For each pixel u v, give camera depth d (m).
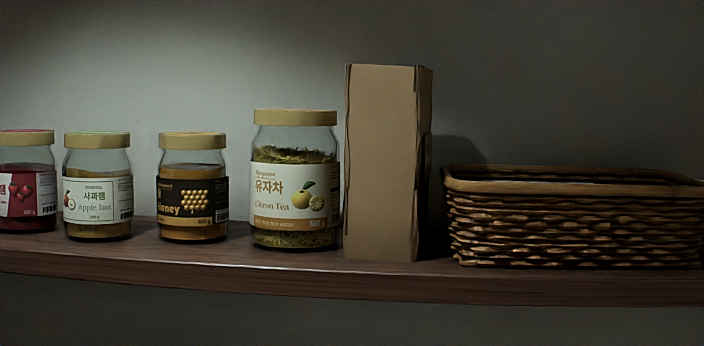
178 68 0.809
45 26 0.823
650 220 0.586
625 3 0.749
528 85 0.769
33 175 0.686
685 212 0.585
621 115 0.761
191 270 0.607
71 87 0.826
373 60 0.785
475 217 0.599
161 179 0.675
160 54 0.810
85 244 0.658
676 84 0.750
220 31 0.800
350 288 0.593
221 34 0.800
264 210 0.652
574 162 0.771
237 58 0.801
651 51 0.750
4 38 0.831
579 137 0.768
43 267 0.623
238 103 0.805
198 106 0.811
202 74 0.807
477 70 0.773
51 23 0.822
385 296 0.590
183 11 0.803
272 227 0.649
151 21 0.808
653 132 0.758
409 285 0.587
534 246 0.599
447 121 0.782
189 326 0.837
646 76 0.754
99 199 0.660
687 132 0.754
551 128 0.770
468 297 0.583
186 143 0.665
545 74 0.766
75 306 0.852
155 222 0.787
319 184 0.650
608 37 0.754
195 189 0.668
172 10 0.804
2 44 0.832
